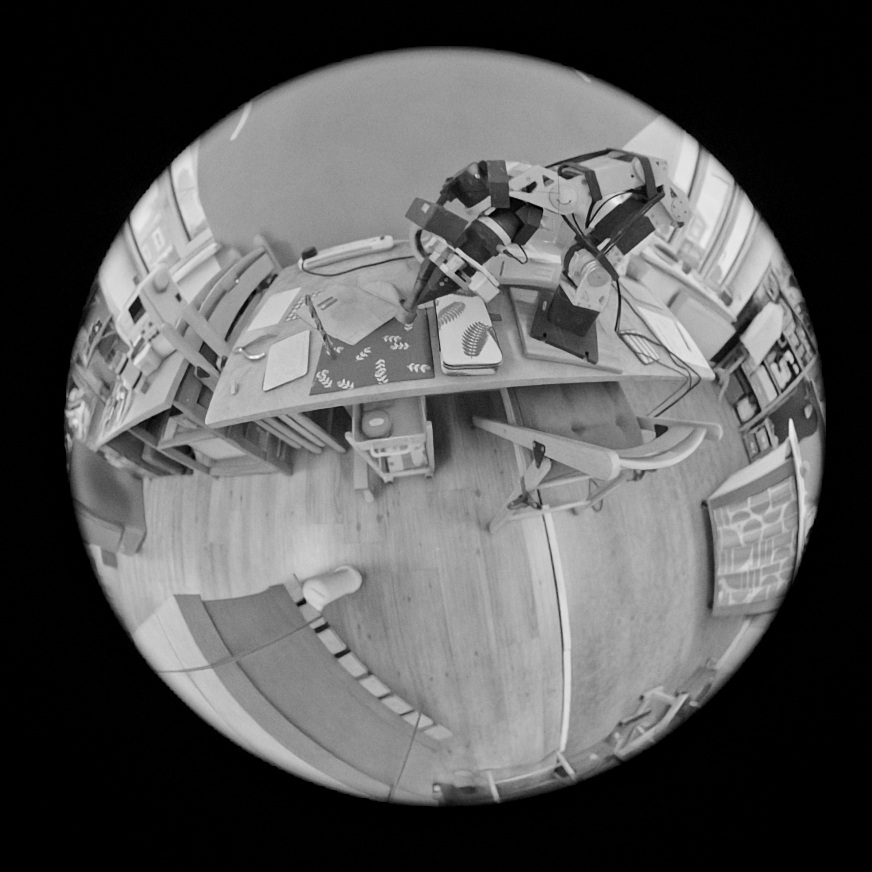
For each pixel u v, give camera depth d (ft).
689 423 1.184
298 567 2.578
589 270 0.793
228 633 0.783
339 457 3.378
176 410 1.561
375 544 2.845
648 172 0.229
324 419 3.660
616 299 1.596
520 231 0.714
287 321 1.289
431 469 3.092
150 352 0.918
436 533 2.951
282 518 2.883
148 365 0.955
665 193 0.273
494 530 2.771
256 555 2.548
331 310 1.295
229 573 2.289
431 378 1.064
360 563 2.709
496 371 1.074
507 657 2.097
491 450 3.504
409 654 2.124
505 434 2.094
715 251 1.621
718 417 4.085
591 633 2.146
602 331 1.253
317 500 3.062
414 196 1.612
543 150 1.033
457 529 2.982
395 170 1.290
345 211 1.602
